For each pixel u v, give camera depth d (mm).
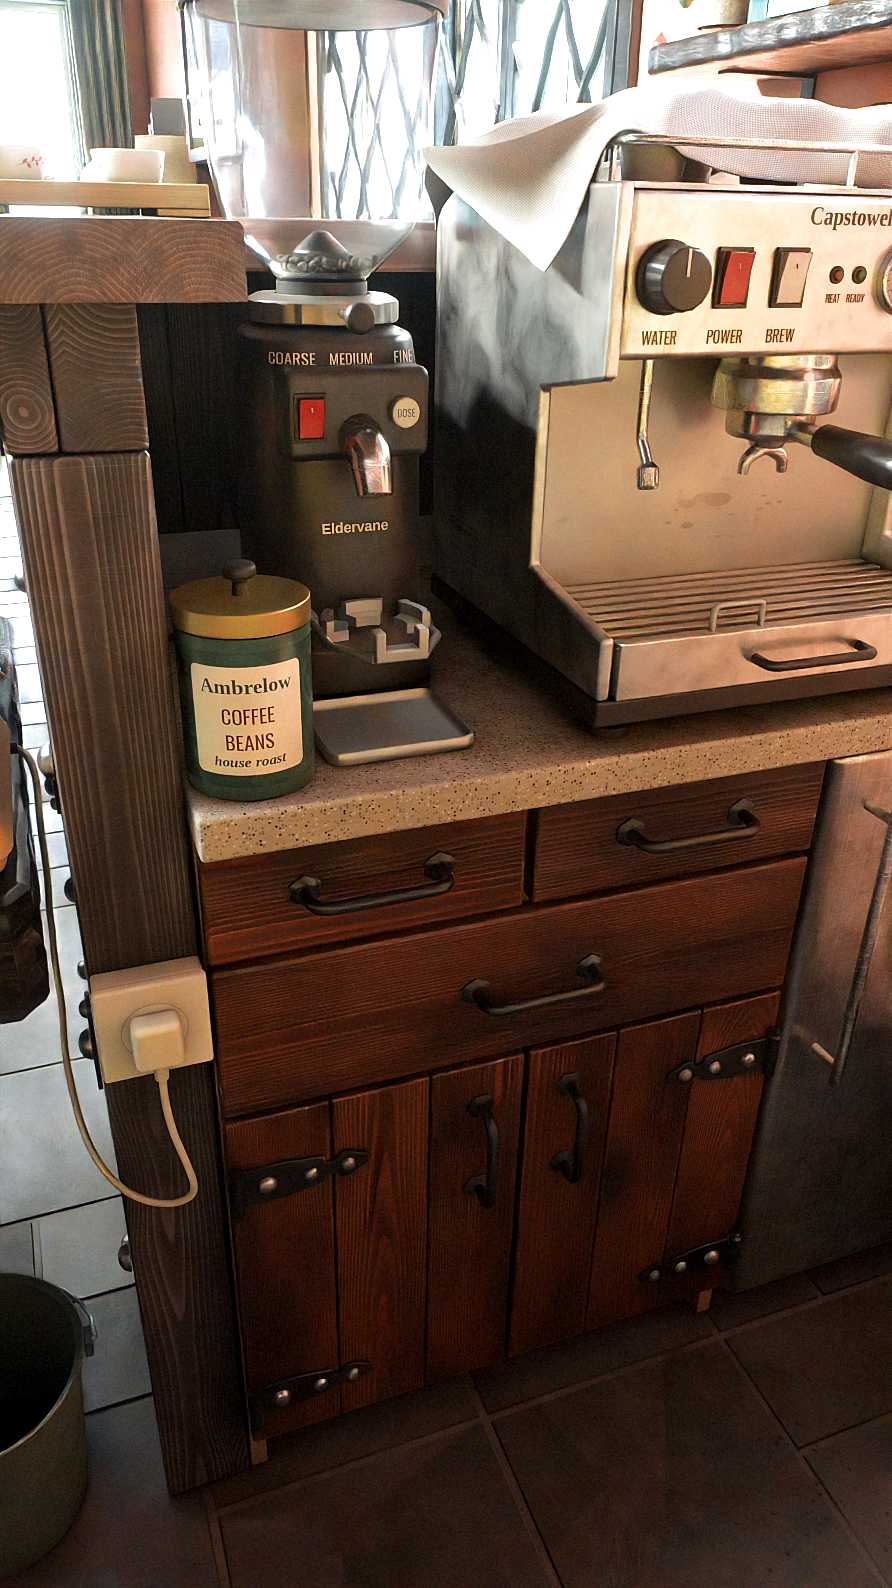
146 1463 1171
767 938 1061
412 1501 1141
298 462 863
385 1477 1163
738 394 858
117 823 792
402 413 841
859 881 1072
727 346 794
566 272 795
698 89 781
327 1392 1126
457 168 835
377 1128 989
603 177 1030
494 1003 935
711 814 966
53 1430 1023
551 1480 1163
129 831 798
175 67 5909
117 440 681
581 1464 1178
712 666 869
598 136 750
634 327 763
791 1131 1212
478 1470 1171
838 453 810
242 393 881
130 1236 966
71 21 6383
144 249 615
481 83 2661
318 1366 1103
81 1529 1112
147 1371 1264
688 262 727
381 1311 1100
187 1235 989
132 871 813
